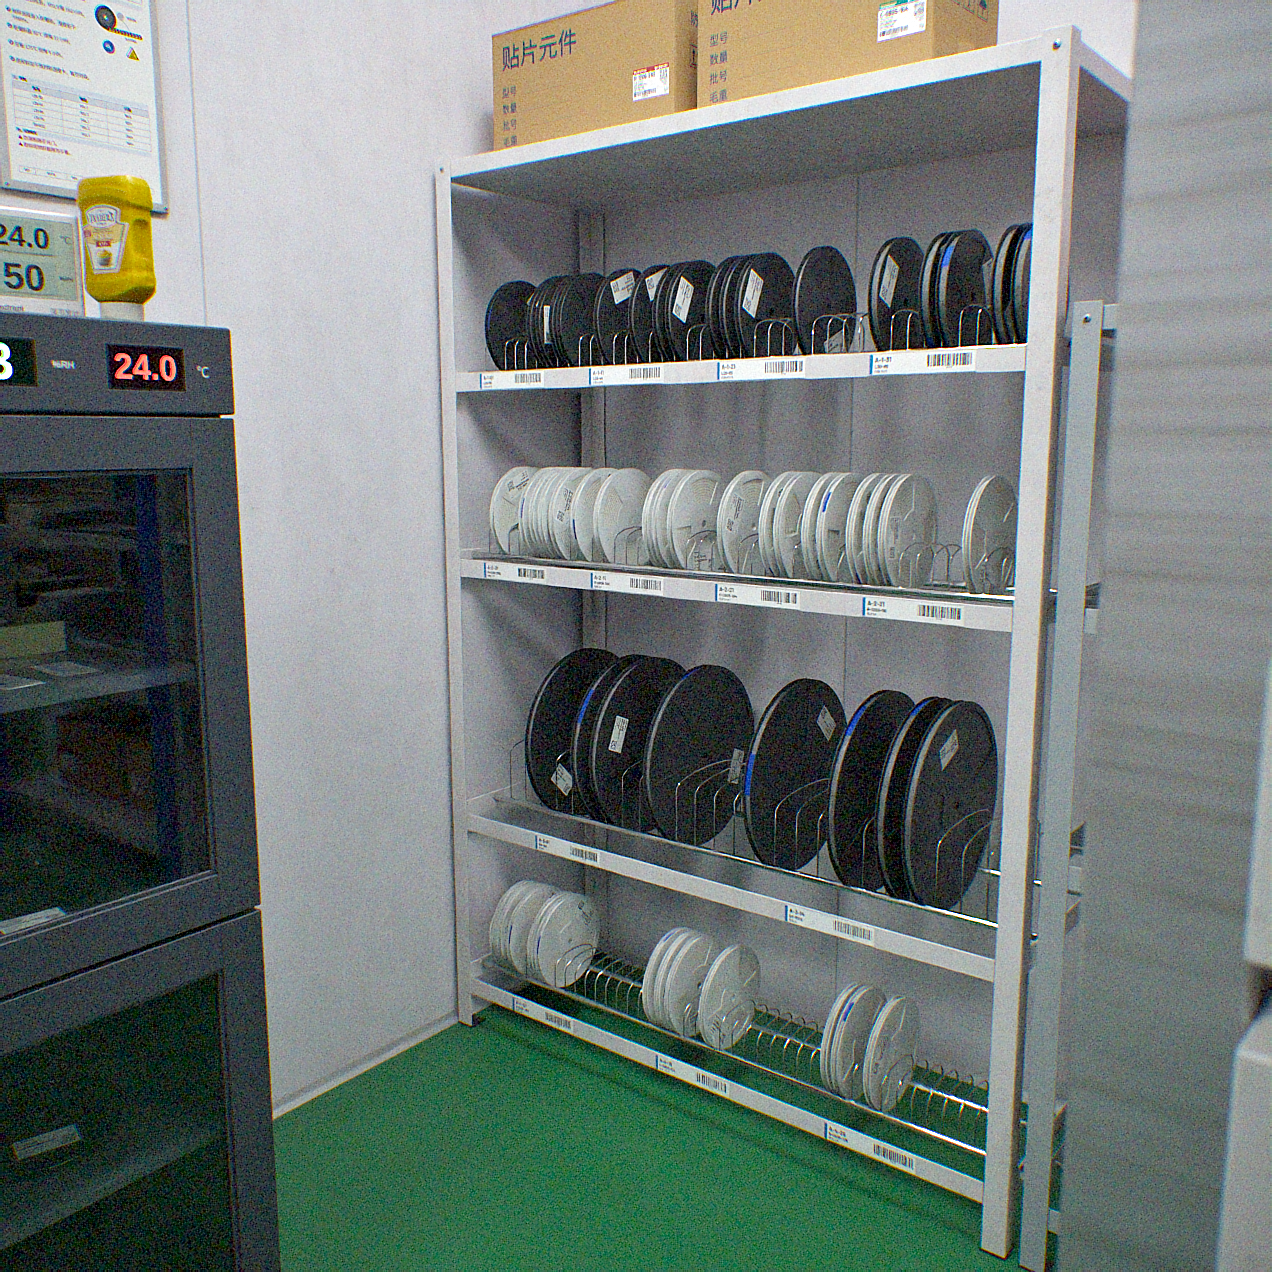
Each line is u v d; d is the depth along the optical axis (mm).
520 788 2386
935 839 1777
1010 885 1572
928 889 1775
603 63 1898
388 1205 1770
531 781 2196
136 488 1302
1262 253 312
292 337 1892
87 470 1096
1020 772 1543
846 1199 1782
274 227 1847
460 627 2174
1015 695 1534
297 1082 2049
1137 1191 366
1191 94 318
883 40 1589
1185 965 348
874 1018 1908
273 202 1841
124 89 1632
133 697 1365
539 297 2020
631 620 2468
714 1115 2003
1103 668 352
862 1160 1877
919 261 1703
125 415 1147
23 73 1526
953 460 1988
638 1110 2018
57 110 1564
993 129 1731
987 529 1619
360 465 2024
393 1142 1928
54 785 1519
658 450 2368
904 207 1985
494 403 2260
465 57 2118
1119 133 1763
